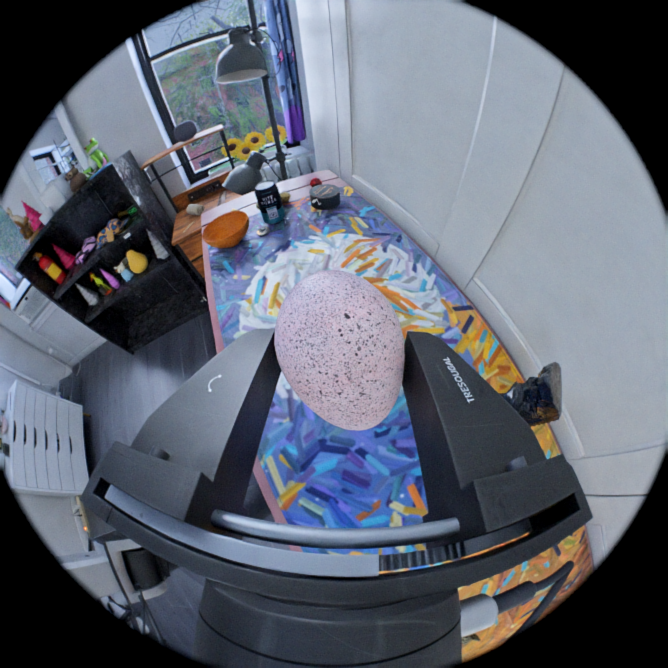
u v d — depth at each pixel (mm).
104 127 376
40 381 789
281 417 301
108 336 1010
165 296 1329
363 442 278
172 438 51
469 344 330
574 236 144
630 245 76
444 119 216
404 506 231
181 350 1227
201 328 1290
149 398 1085
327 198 490
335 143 524
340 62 272
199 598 504
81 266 629
